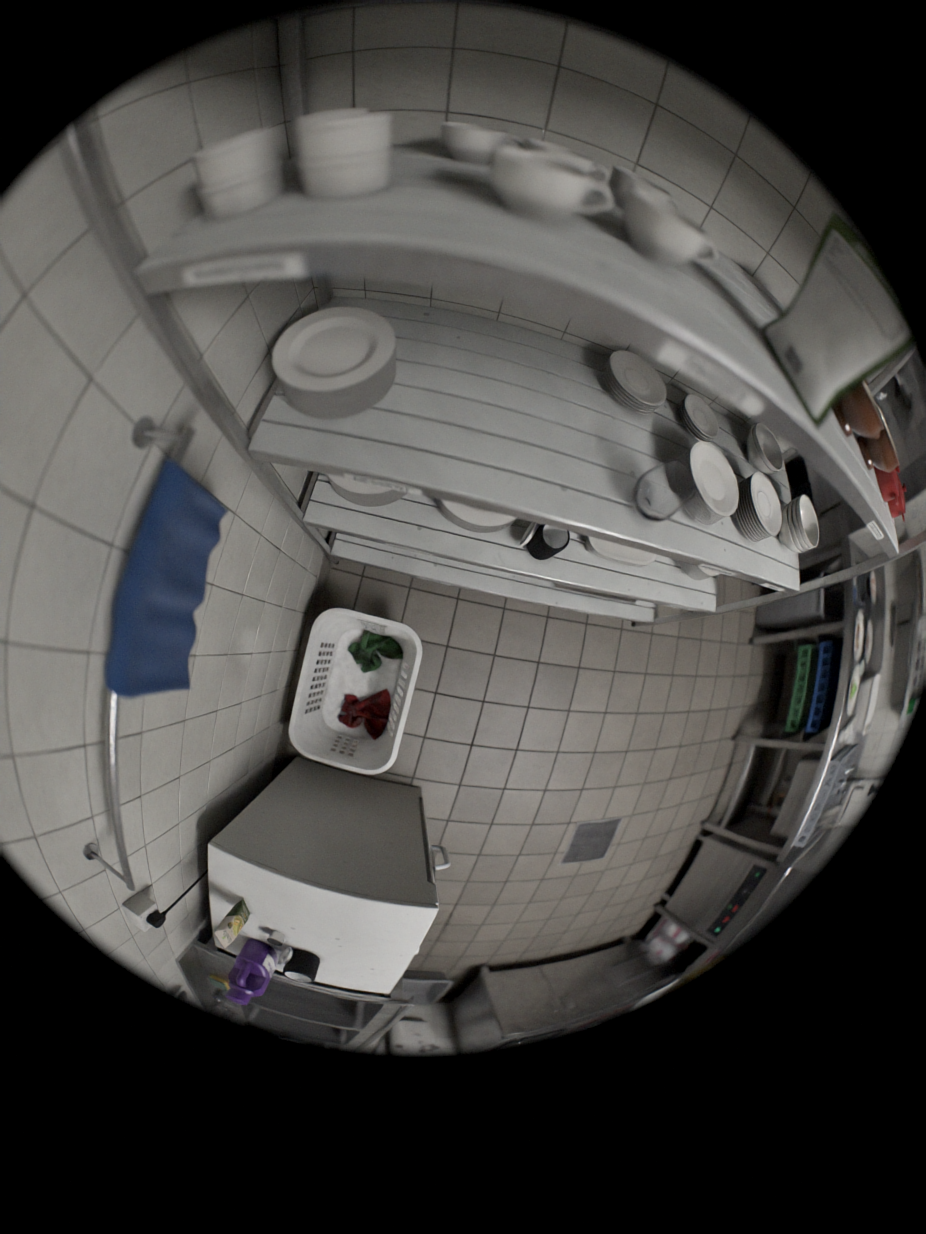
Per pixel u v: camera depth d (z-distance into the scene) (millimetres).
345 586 1500
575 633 1466
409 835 799
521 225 204
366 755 1148
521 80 151
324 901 424
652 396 597
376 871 566
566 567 942
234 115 164
